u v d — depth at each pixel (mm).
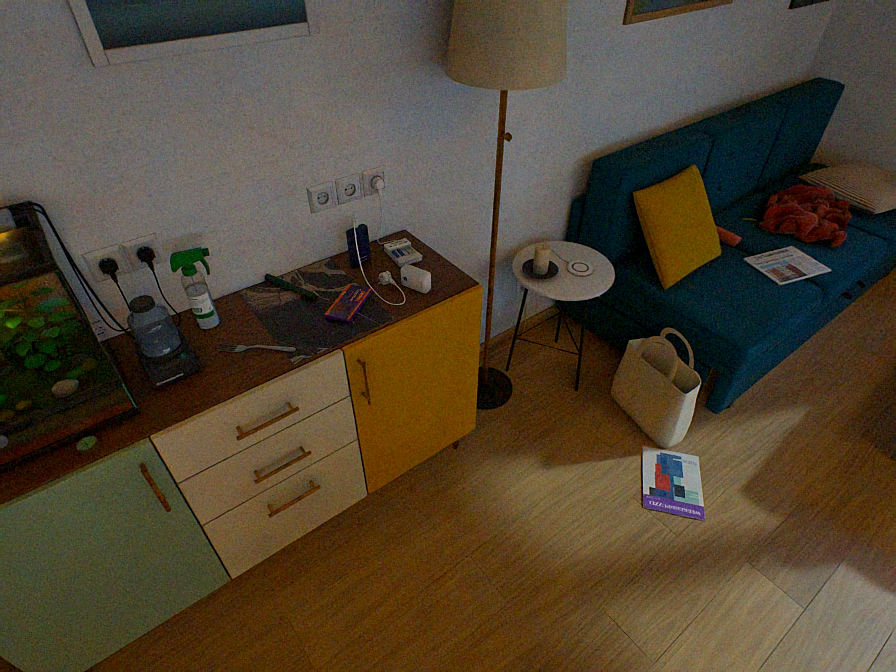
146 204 1282
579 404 2289
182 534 1352
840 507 1925
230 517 1429
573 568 1752
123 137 1181
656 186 2152
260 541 1564
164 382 1252
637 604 1667
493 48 1333
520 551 1795
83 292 1300
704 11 2201
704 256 2245
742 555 1788
